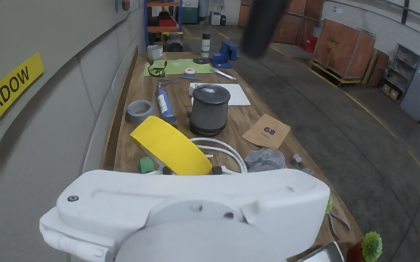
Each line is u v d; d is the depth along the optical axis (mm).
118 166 465
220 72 1079
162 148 161
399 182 1100
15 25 104
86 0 299
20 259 50
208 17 9200
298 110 2413
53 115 213
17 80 119
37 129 167
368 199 1062
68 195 79
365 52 2983
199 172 172
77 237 58
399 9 2533
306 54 5766
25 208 102
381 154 1576
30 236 87
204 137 608
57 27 201
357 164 1487
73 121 283
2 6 74
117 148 523
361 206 1021
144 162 416
